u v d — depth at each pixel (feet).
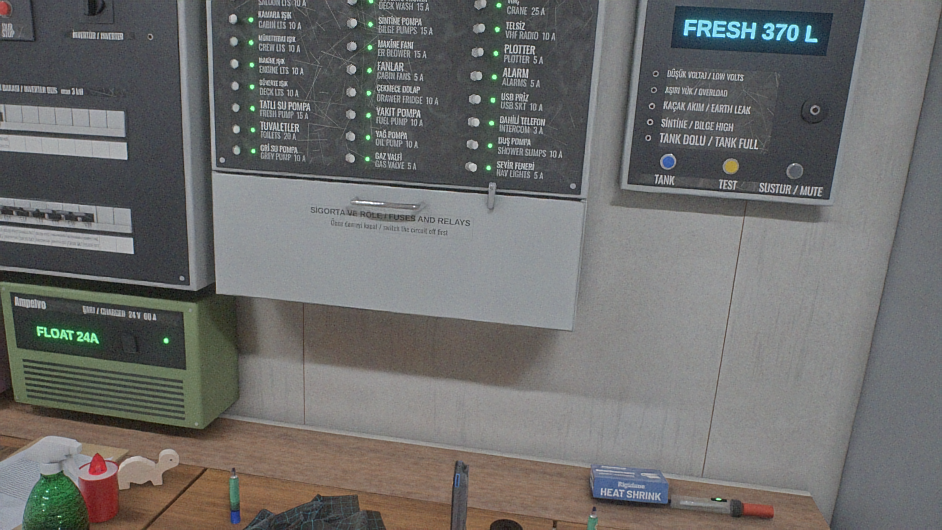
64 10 3.891
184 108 3.929
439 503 4.185
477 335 4.656
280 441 4.791
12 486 4.026
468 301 3.911
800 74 3.746
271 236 4.015
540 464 4.690
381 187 3.832
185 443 4.684
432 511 4.087
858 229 4.085
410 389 4.840
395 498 4.197
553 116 3.585
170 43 3.834
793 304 4.257
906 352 3.771
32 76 4.025
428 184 3.800
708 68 3.817
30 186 4.209
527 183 3.695
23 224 4.284
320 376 4.934
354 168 3.834
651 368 4.510
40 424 4.808
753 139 3.867
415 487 4.328
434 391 4.812
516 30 3.511
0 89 4.080
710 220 4.217
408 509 4.093
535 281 3.817
